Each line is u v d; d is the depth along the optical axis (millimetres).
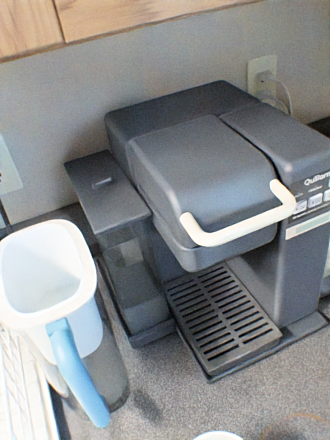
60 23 309
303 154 420
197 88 600
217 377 547
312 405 513
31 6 291
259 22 722
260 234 443
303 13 747
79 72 644
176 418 524
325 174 432
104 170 562
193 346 567
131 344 599
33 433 497
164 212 431
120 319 613
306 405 514
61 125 681
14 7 287
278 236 475
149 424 522
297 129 464
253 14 708
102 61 649
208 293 633
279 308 555
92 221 473
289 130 464
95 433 521
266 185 413
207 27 688
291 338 578
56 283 542
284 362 567
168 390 557
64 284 548
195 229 374
